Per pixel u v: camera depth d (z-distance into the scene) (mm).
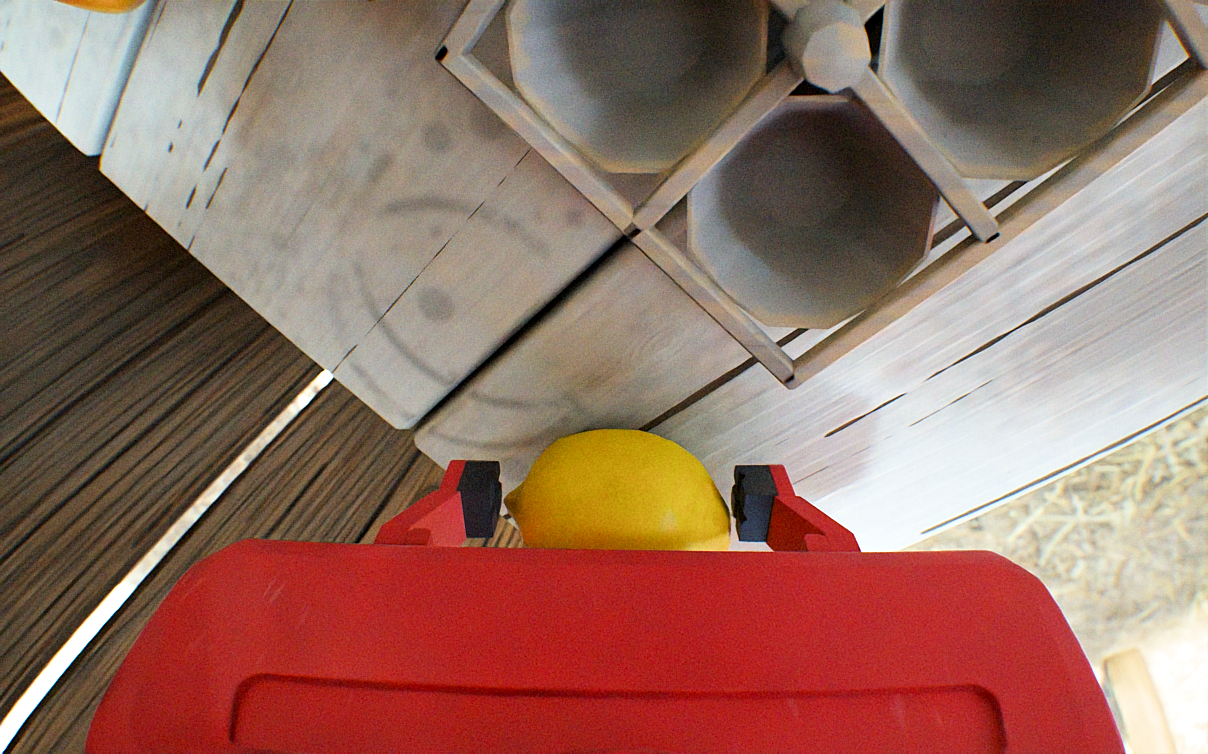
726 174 150
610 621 130
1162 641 1352
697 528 179
